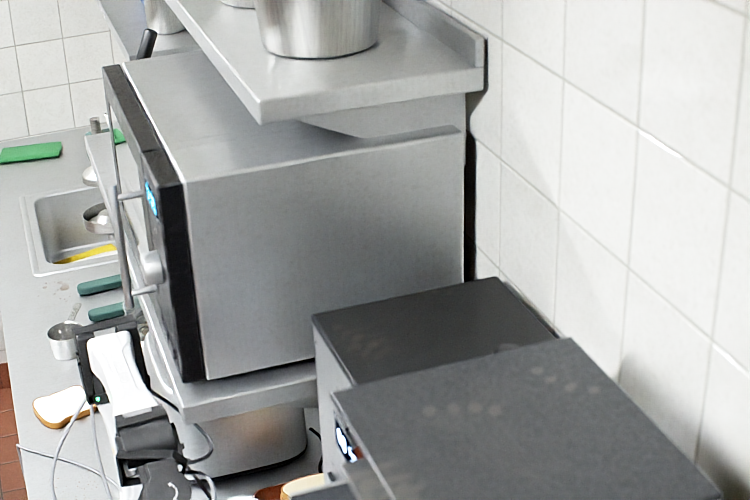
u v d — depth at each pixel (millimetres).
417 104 1432
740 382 995
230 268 1408
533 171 1323
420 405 1023
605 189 1169
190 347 1438
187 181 1340
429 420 1002
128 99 1598
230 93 1594
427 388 1046
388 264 1483
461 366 1075
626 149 1113
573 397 1024
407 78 1351
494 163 1426
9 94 3545
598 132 1159
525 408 1012
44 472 2103
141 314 2434
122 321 1670
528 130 1315
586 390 1032
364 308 1378
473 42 1367
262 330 1462
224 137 1449
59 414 2244
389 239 1467
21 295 2703
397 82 1348
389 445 973
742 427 1004
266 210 1391
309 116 1329
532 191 1336
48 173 3349
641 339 1155
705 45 950
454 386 1047
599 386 1037
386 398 1034
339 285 1472
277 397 1484
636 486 910
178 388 1478
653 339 1131
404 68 1380
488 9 1353
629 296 1162
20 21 3457
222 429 2017
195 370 1455
